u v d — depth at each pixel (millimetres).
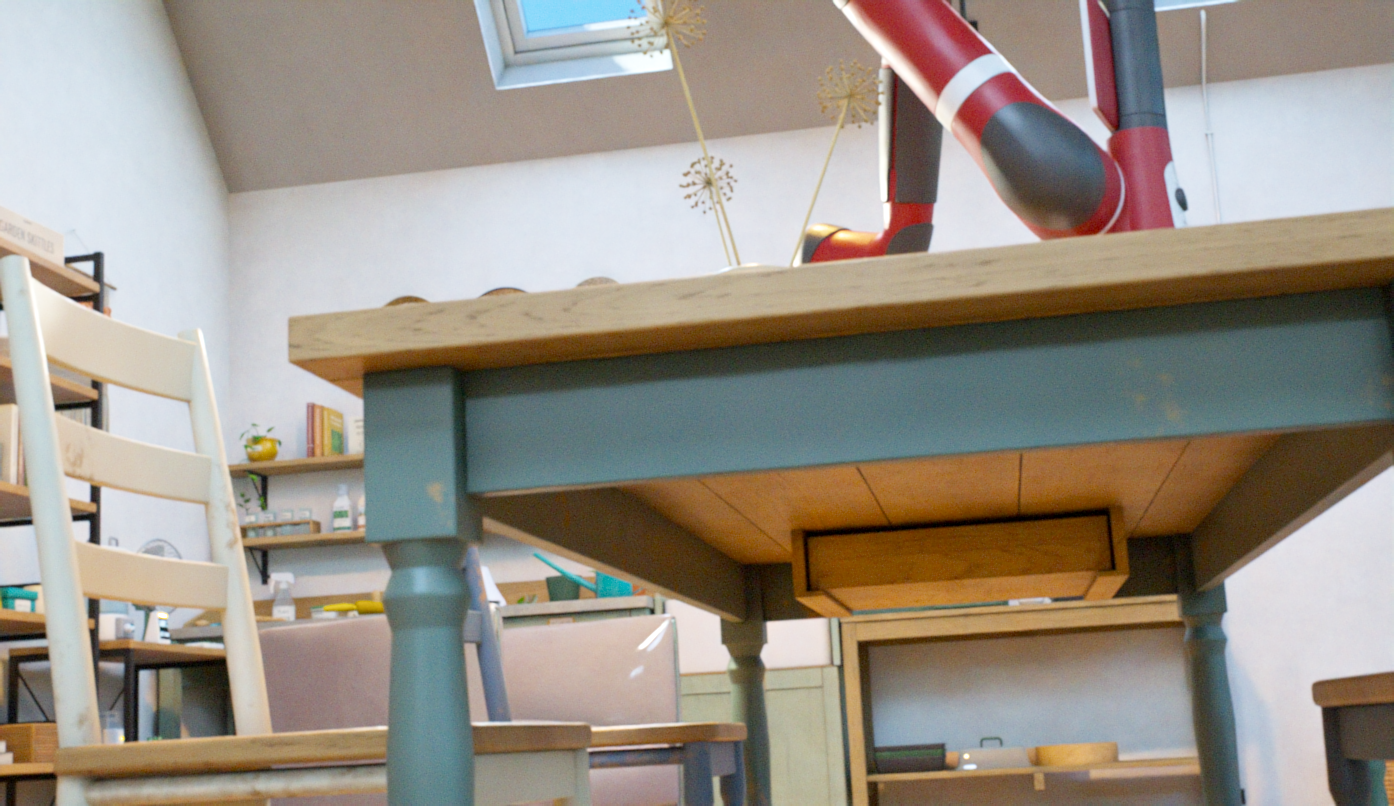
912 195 2365
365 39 6331
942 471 1965
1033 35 6102
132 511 5779
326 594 6385
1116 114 2201
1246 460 2010
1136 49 2208
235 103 6524
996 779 5848
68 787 1562
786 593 2878
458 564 1298
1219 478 2150
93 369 1822
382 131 6537
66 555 1615
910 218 2374
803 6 6115
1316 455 1642
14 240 4629
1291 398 1205
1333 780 1669
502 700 2717
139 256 5979
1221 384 1215
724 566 2670
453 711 1263
